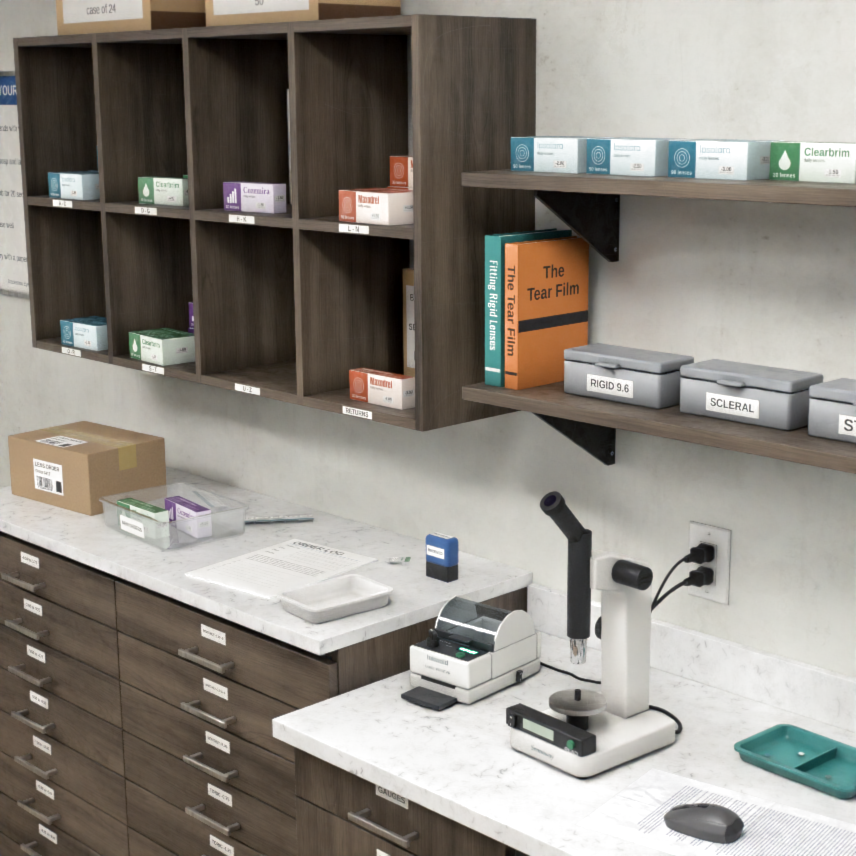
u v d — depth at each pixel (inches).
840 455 78.46
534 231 98.97
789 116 88.39
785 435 82.91
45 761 125.70
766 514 93.79
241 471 132.26
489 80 98.53
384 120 108.80
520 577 107.92
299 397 107.67
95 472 123.64
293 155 104.08
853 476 89.02
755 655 95.05
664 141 87.84
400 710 94.62
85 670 118.63
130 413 143.51
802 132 87.94
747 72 89.95
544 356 97.27
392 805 88.91
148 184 119.41
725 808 78.33
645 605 88.57
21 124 128.92
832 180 80.96
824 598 91.72
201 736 108.22
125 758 116.31
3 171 152.83
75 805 123.17
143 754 114.32
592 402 92.06
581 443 98.98
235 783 106.04
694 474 97.27
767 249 90.83
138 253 124.49
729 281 93.11
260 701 102.36
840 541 90.32
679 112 93.83
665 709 94.45
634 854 76.59
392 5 107.16
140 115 122.71
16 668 124.65
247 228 116.78
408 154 110.87
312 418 124.13
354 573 108.71
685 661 99.13
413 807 87.56
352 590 104.32
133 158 122.85
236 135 114.80
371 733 91.27
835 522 90.36
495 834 80.55
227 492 130.99
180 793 111.41
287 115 116.83
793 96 88.00
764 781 84.53
